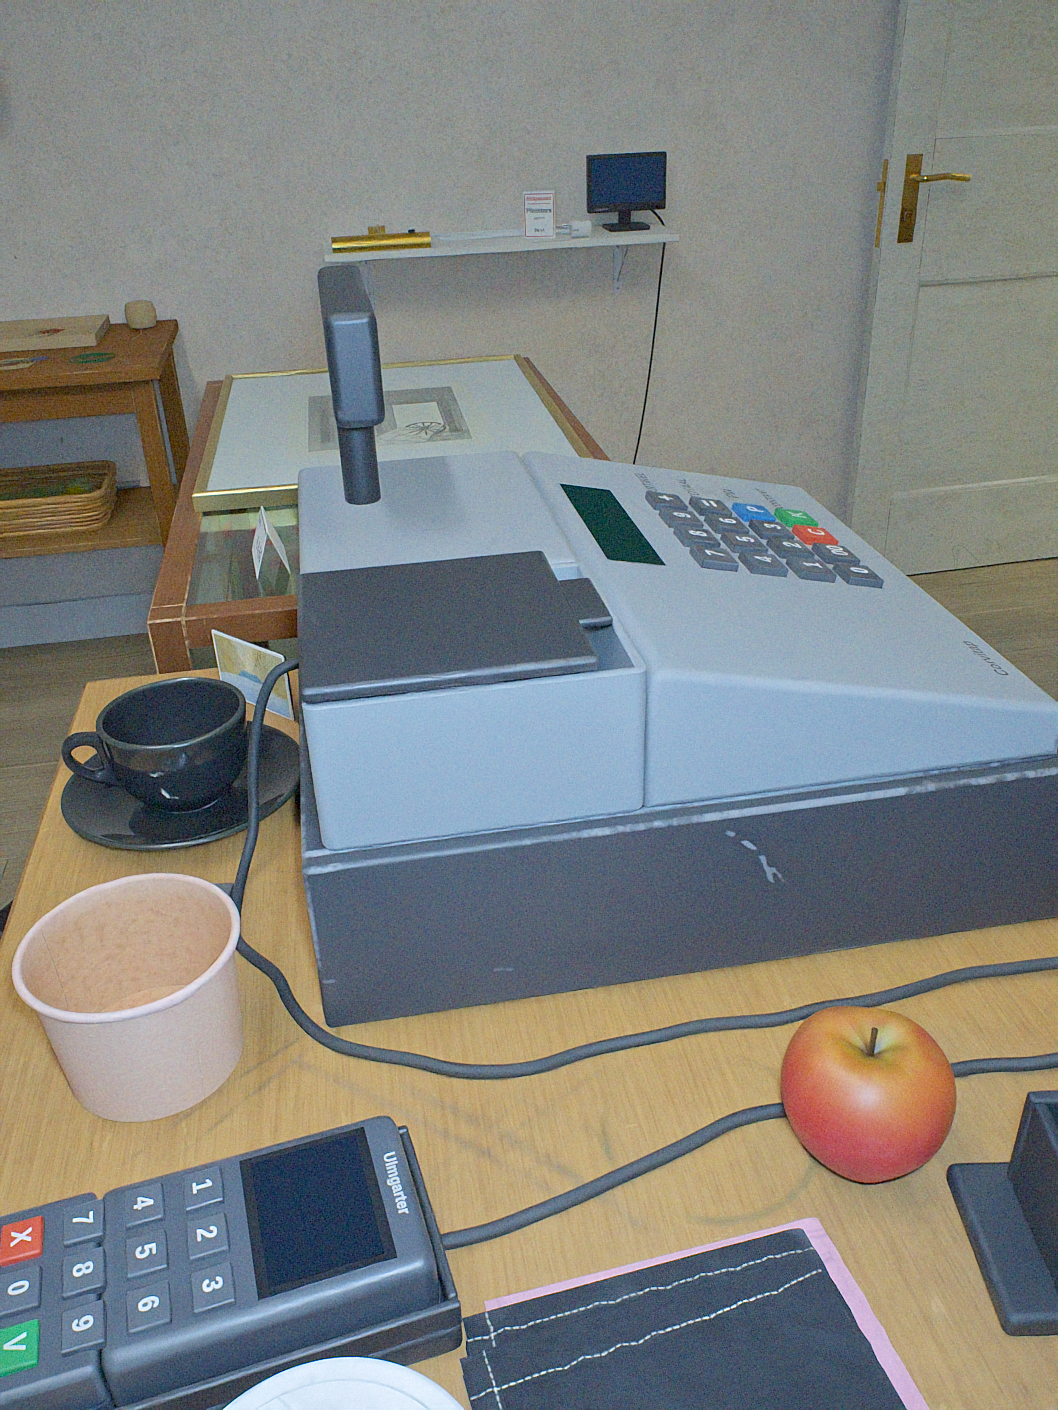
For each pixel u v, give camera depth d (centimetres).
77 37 249.1
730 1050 54.9
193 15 250.9
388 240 261.6
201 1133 51.6
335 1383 34.3
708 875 55.9
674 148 281.1
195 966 58.2
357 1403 33.8
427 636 52.5
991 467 319.5
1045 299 299.2
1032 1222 44.2
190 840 67.6
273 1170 43.9
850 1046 46.6
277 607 93.7
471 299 289.3
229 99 259.6
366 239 260.9
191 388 287.5
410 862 52.4
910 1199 47.5
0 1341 38.2
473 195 278.0
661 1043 55.4
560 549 63.6
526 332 295.6
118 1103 51.6
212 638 93.6
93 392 238.7
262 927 63.8
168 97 257.3
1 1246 41.3
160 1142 51.3
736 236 293.6
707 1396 40.0
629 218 280.3
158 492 249.9
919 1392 40.6
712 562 64.5
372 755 50.6
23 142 256.5
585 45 267.1
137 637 312.0
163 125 259.7
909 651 59.0
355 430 68.7
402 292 285.6
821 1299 42.8
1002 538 330.5
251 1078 54.3
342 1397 34.0
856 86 281.8
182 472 290.2
